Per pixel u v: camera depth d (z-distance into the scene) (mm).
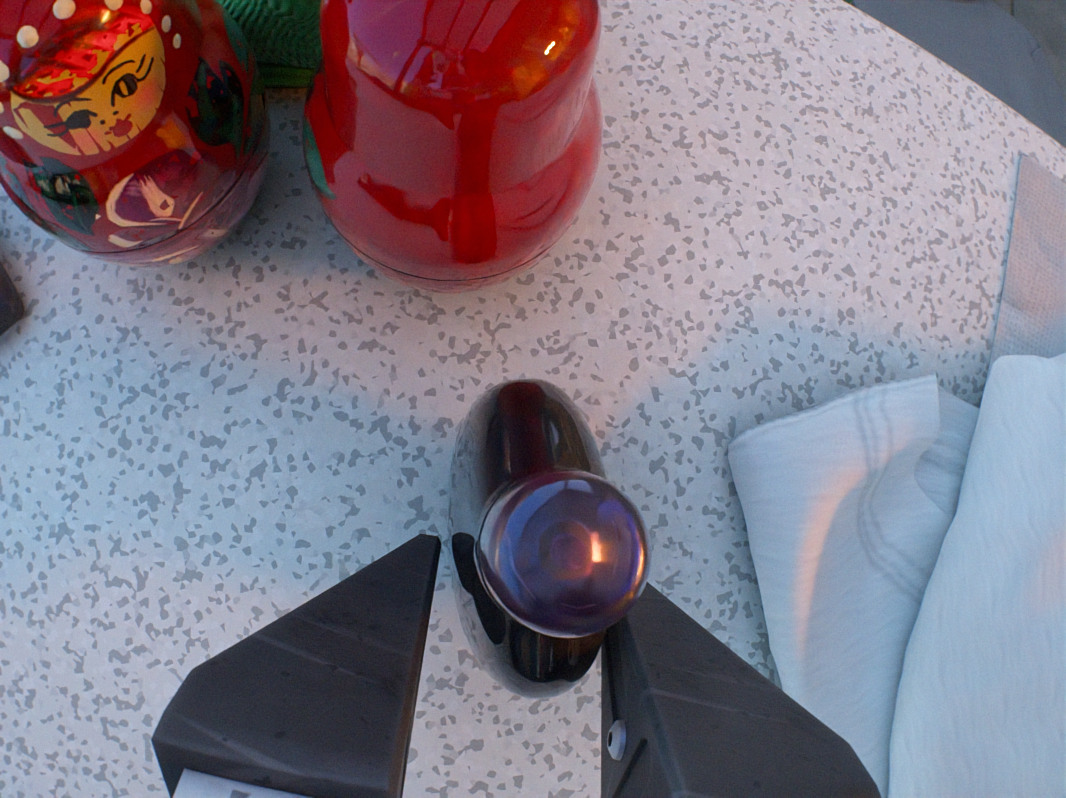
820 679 146
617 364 161
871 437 148
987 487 148
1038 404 147
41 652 131
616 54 175
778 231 173
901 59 191
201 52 99
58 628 133
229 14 111
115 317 146
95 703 132
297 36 126
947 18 1144
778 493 148
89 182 96
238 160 115
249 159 120
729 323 167
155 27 84
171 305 149
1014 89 1142
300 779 62
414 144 88
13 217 145
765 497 149
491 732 144
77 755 129
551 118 90
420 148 89
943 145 188
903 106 188
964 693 136
